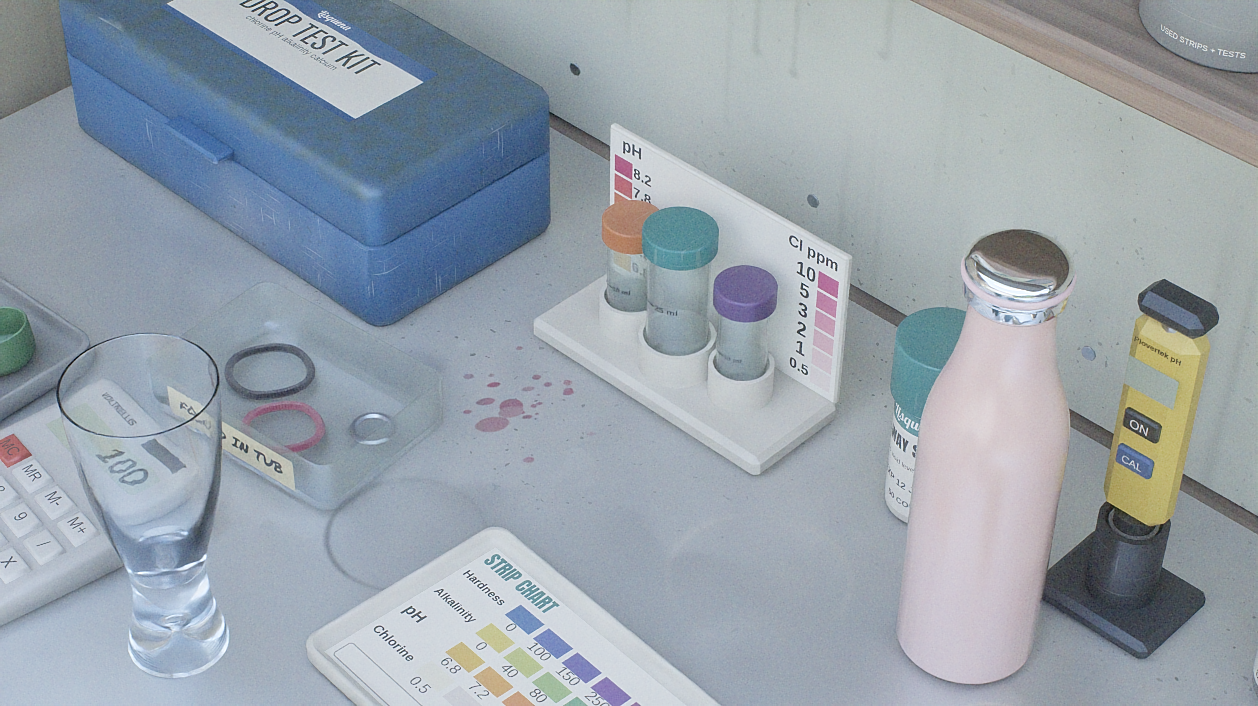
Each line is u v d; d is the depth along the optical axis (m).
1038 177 1.099
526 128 1.203
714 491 1.112
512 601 1.051
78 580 1.055
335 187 1.157
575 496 1.108
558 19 1.297
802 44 1.169
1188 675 1.029
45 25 1.393
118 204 1.275
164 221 1.264
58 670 1.023
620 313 1.163
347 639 1.033
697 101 1.246
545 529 1.092
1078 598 1.049
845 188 1.196
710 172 1.266
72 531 1.060
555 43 1.309
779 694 1.018
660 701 1.008
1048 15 0.906
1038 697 1.018
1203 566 1.079
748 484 1.116
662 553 1.081
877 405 1.159
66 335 1.181
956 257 1.163
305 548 1.081
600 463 1.126
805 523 1.097
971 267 0.905
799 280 1.115
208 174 1.241
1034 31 0.905
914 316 1.056
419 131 1.178
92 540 1.059
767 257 1.124
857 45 1.142
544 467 1.123
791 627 1.047
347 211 1.160
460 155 1.174
